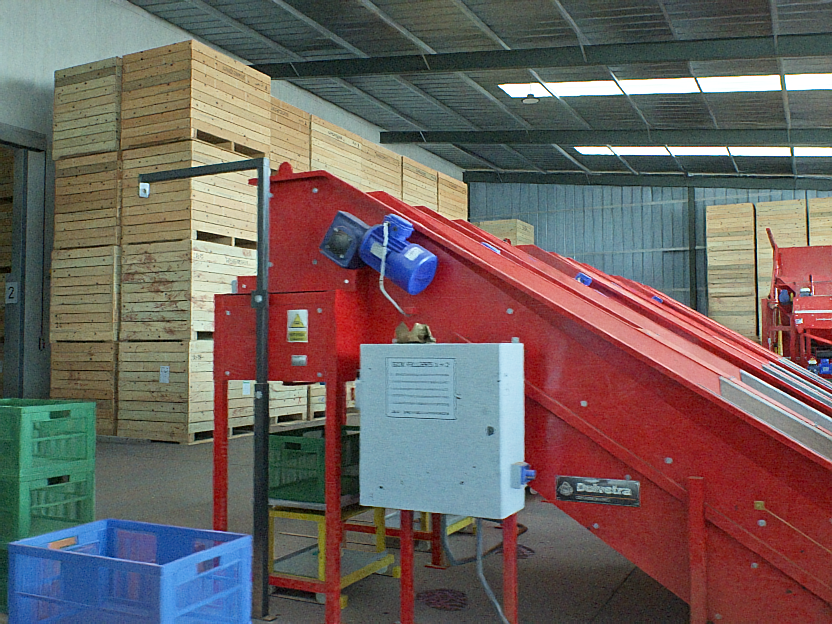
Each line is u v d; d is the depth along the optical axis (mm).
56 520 3532
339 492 3387
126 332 10249
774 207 21002
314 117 13173
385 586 3936
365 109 20025
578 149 22124
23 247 11869
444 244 3406
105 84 10531
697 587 2869
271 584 3489
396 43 14683
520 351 3123
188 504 6010
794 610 2800
